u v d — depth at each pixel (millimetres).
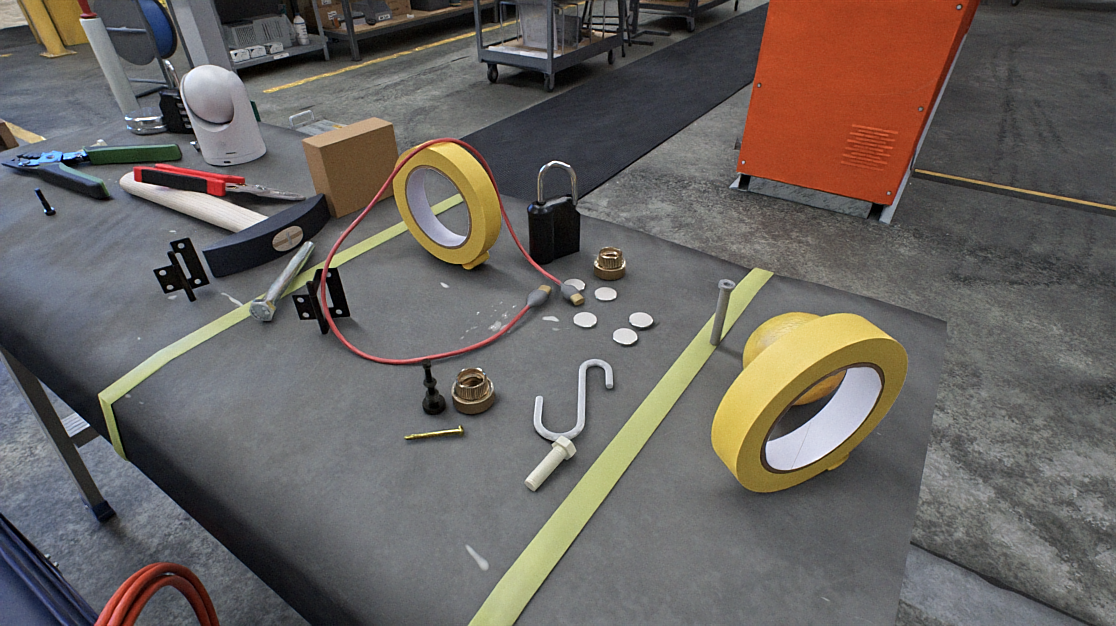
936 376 423
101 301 518
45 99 3656
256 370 438
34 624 422
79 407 484
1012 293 1814
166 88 3806
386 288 526
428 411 398
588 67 4109
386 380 431
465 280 538
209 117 730
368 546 327
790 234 2134
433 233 557
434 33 5127
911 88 1922
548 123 3129
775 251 2038
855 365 293
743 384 294
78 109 3478
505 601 297
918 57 1869
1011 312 1735
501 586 302
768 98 2192
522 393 414
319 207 611
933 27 1809
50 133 3139
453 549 319
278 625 1027
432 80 3890
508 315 490
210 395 418
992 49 4374
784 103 2169
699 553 317
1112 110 3206
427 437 381
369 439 386
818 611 290
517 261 563
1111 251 2008
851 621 286
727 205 2332
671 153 2787
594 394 413
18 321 507
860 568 307
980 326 1683
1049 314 1724
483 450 373
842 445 342
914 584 1071
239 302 515
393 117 3278
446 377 432
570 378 425
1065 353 1583
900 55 1893
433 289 526
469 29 5248
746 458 305
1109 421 1384
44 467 1316
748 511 337
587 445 378
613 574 308
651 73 3927
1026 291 1821
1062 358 1567
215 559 1130
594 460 370
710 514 336
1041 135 2913
